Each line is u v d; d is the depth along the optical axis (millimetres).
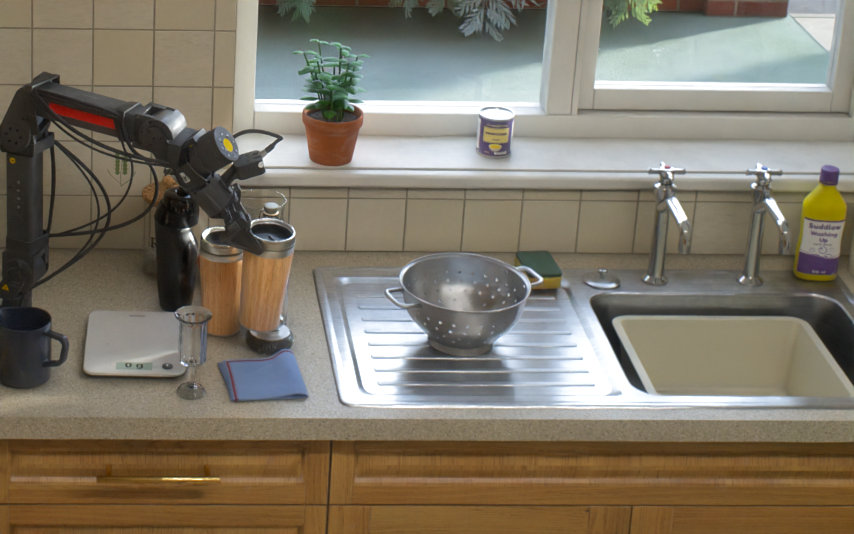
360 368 3244
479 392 3180
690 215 3670
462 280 3562
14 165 3211
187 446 3128
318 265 3604
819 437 3129
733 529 3223
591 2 3729
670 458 3180
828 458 3194
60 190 3598
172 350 3239
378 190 3626
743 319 3512
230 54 3527
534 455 3170
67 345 3097
